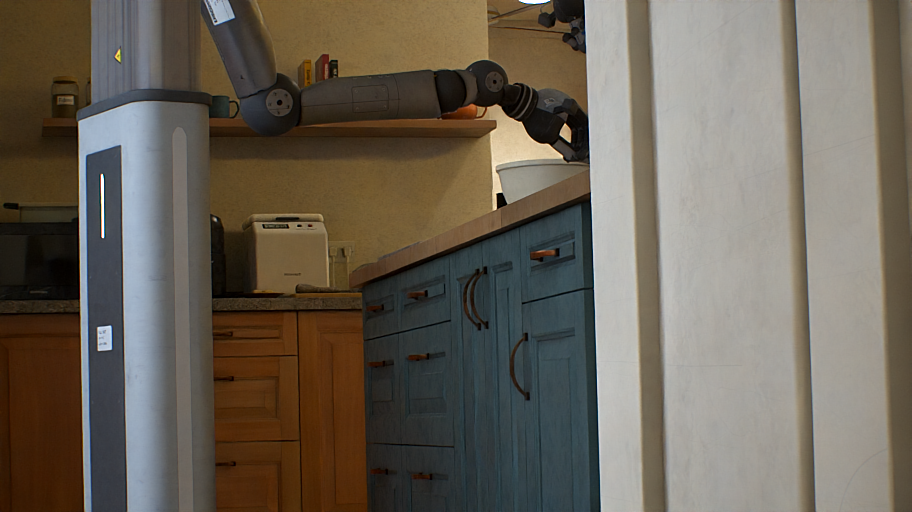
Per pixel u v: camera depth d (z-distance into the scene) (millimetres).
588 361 3417
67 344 6469
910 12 766
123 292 2634
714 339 1018
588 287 3428
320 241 6846
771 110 919
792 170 898
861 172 789
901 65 777
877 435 774
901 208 772
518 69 13337
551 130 3270
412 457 4860
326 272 6833
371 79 3151
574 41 3240
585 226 3436
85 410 2732
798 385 891
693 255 1055
